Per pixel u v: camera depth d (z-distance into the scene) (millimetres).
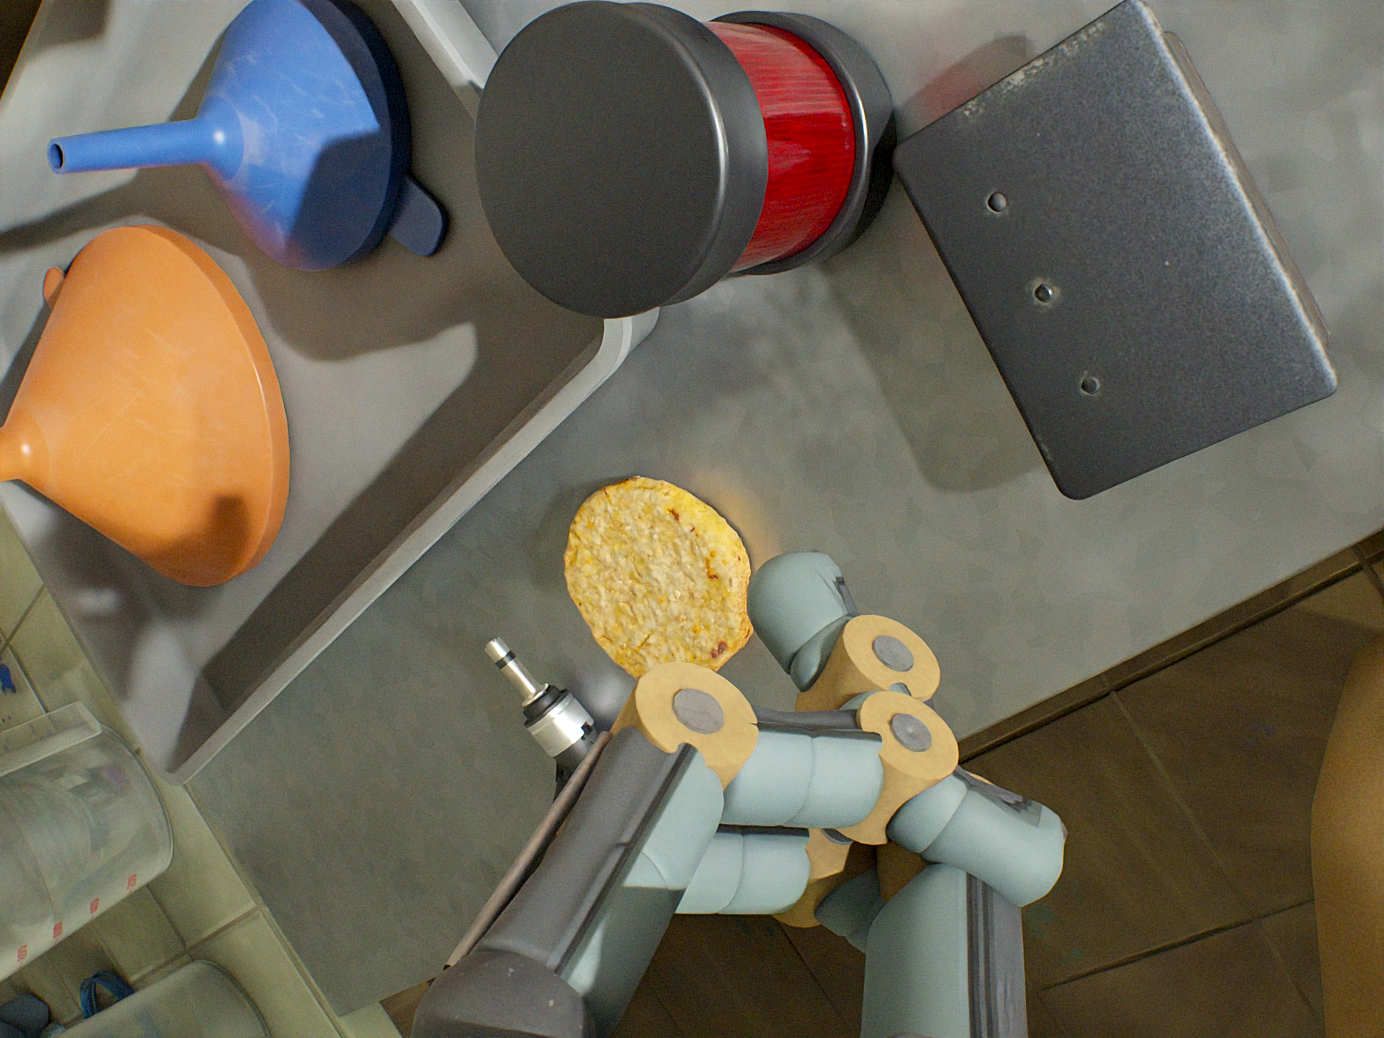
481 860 514
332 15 409
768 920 1629
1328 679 1148
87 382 477
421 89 411
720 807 134
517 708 474
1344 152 271
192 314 483
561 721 438
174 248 492
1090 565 334
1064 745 1323
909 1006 133
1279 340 273
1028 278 302
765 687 407
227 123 402
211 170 411
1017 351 308
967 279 309
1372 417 284
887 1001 136
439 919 543
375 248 443
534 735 442
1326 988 295
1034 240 299
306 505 506
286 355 487
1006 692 359
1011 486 341
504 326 420
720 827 153
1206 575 317
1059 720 1318
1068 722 1313
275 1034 684
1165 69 269
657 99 263
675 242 271
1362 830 277
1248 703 1198
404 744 519
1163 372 291
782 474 380
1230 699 1207
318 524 505
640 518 399
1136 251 287
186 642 587
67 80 493
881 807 149
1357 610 1116
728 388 382
